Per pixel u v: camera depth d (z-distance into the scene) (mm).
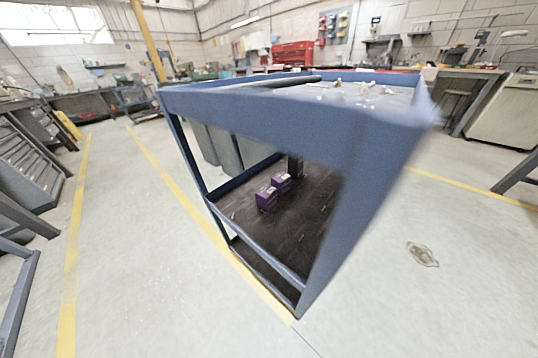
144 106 5083
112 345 528
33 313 599
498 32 1589
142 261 818
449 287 633
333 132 93
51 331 551
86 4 3222
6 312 568
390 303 614
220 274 763
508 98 1476
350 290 672
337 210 119
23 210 811
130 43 4131
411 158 68
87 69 3703
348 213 113
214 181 1416
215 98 163
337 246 142
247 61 3628
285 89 448
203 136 1394
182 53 5264
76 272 760
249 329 579
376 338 528
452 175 1309
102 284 714
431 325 537
